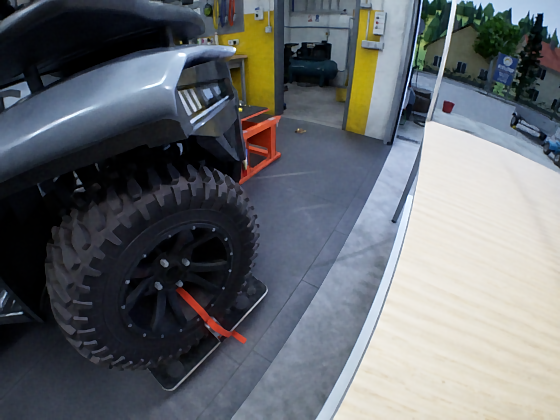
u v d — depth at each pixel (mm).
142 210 390
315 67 4947
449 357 211
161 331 569
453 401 170
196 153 739
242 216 670
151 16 265
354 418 175
